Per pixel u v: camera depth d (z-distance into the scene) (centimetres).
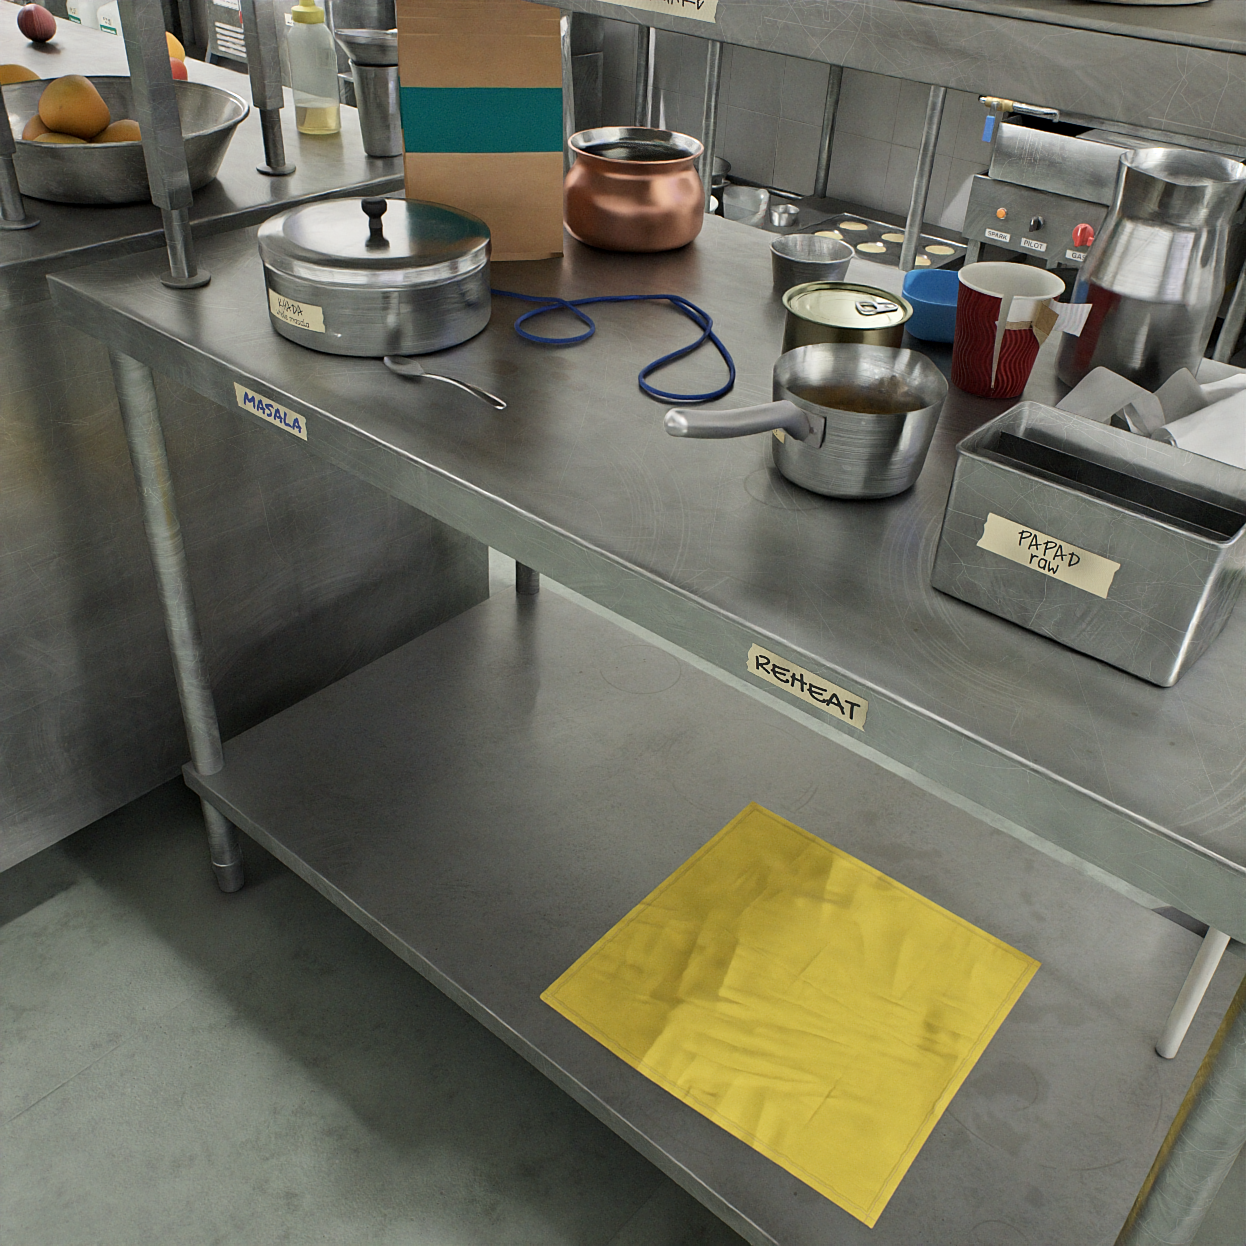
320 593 178.7
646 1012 132.4
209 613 164.8
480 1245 134.0
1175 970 140.9
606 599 88.1
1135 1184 119.4
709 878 148.6
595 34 402.0
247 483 160.9
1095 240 108.1
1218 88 54.7
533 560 91.8
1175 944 144.0
